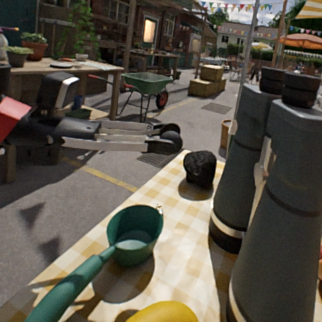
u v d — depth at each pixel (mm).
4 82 285
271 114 264
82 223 1163
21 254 958
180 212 422
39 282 269
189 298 279
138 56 4964
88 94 3529
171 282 294
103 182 1512
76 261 301
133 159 1864
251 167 347
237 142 363
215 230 369
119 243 335
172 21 10533
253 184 347
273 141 286
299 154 209
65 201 1291
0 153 1638
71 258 304
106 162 1753
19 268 903
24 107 311
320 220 222
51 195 1318
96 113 2063
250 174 347
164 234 367
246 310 230
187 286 293
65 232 1096
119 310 255
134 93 4119
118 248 285
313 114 225
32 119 294
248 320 227
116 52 6759
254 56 20707
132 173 1668
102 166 1692
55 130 291
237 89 6794
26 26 4248
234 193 351
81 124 315
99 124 337
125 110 3076
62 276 280
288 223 218
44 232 1077
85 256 310
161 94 3334
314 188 215
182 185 506
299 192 216
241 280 244
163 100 3428
